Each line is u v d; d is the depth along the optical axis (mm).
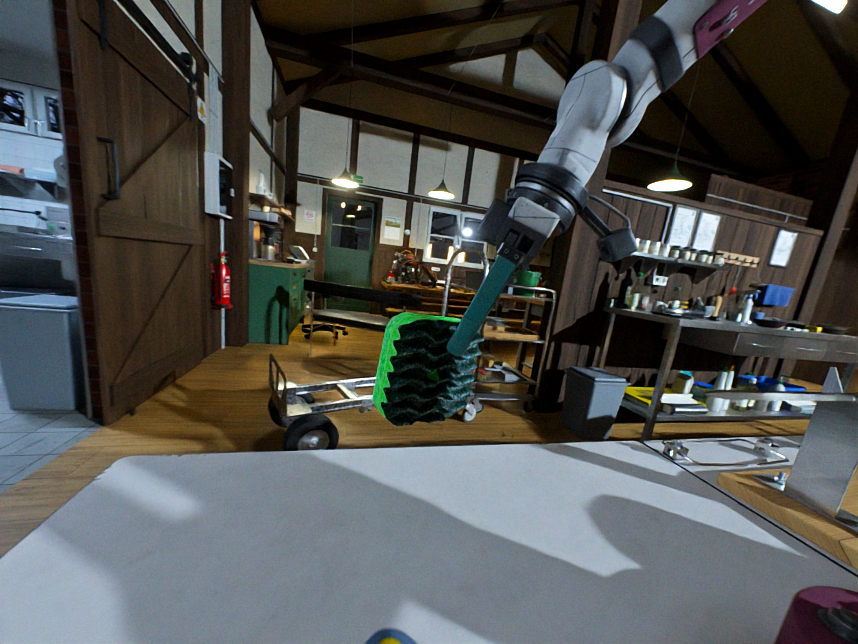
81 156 1388
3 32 2733
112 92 1510
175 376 2254
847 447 380
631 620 260
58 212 2856
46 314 1623
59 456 1397
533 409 2545
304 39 3951
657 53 233
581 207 288
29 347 1642
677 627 258
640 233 2418
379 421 2059
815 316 4932
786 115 5039
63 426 1611
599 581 291
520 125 6397
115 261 1603
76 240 1535
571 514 373
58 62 1388
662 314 2067
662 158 5656
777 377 3128
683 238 2519
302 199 5735
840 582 323
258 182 3974
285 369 2783
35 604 221
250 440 1685
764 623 271
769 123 5156
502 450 495
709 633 257
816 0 2368
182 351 2290
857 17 2613
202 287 2672
